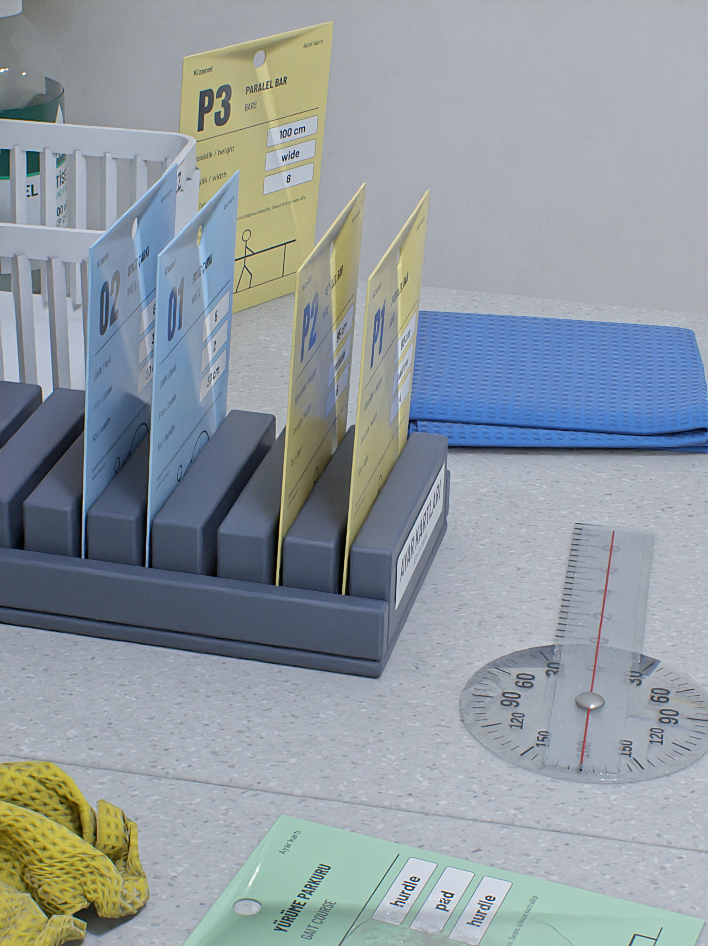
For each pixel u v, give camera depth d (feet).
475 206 4.184
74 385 3.609
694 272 4.154
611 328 3.830
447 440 3.113
